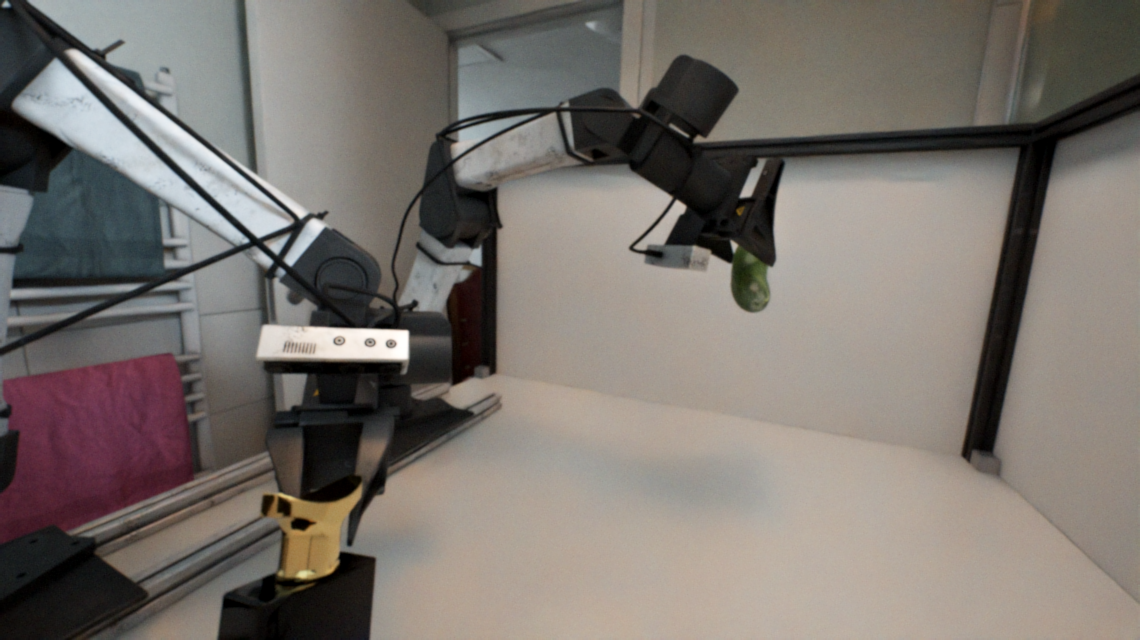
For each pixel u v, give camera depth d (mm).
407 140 1614
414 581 422
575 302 1004
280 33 1122
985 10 1096
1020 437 633
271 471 590
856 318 777
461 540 484
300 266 336
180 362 1093
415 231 1702
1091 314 524
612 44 2743
